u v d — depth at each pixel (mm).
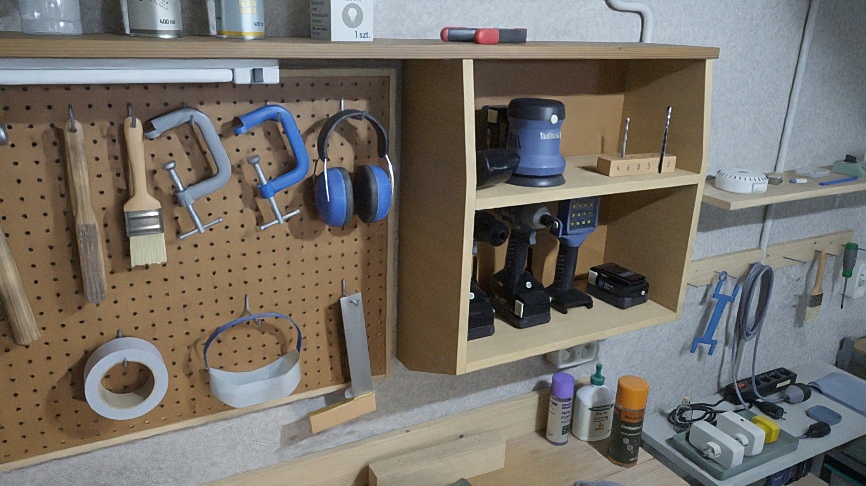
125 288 1034
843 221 1981
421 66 1102
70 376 1035
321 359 1241
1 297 925
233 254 1099
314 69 1066
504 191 1092
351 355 1220
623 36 1379
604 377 1537
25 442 1033
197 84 993
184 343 1106
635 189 1198
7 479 1062
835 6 1667
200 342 1118
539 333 1252
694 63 1248
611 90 1392
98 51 759
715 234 1718
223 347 1141
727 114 1601
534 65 1282
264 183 1048
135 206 967
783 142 1714
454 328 1115
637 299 1375
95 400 991
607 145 1433
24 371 1001
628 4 1336
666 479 1435
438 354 1179
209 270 1088
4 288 918
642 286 1371
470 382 1470
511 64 1257
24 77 760
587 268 1518
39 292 978
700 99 1246
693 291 1746
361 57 907
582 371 1635
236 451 1243
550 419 1526
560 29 1300
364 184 1095
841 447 2243
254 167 1035
